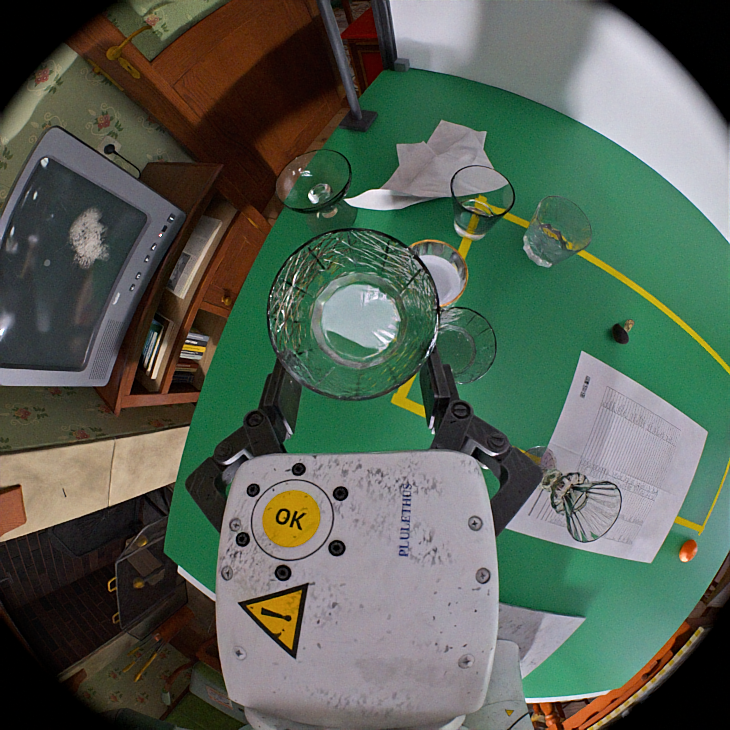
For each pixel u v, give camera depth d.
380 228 0.411
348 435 0.403
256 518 0.084
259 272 0.444
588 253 0.346
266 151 1.022
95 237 0.394
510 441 0.360
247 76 0.659
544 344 0.358
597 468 0.328
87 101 0.326
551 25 0.165
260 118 0.864
